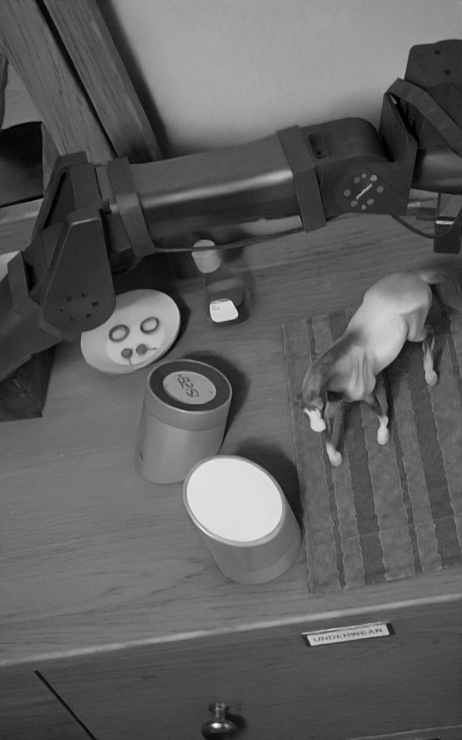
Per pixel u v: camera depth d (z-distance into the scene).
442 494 1.210
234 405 1.348
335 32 1.306
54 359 1.460
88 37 1.234
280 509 1.191
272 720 1.356
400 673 1.280
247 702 1.328
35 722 1.364
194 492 1.183
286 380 1.348
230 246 1.159
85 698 1.324
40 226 1.182
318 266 1.428
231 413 1.343
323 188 1.139
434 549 1.179
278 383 1.348
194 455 1.294
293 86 1.355
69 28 1.227
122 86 1.277
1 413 1.414
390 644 1.239
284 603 1.196
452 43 1.127
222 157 1.142
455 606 1.162
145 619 1.229
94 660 1.239
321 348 1.353
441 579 1.165
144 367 1.414
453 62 1.109
